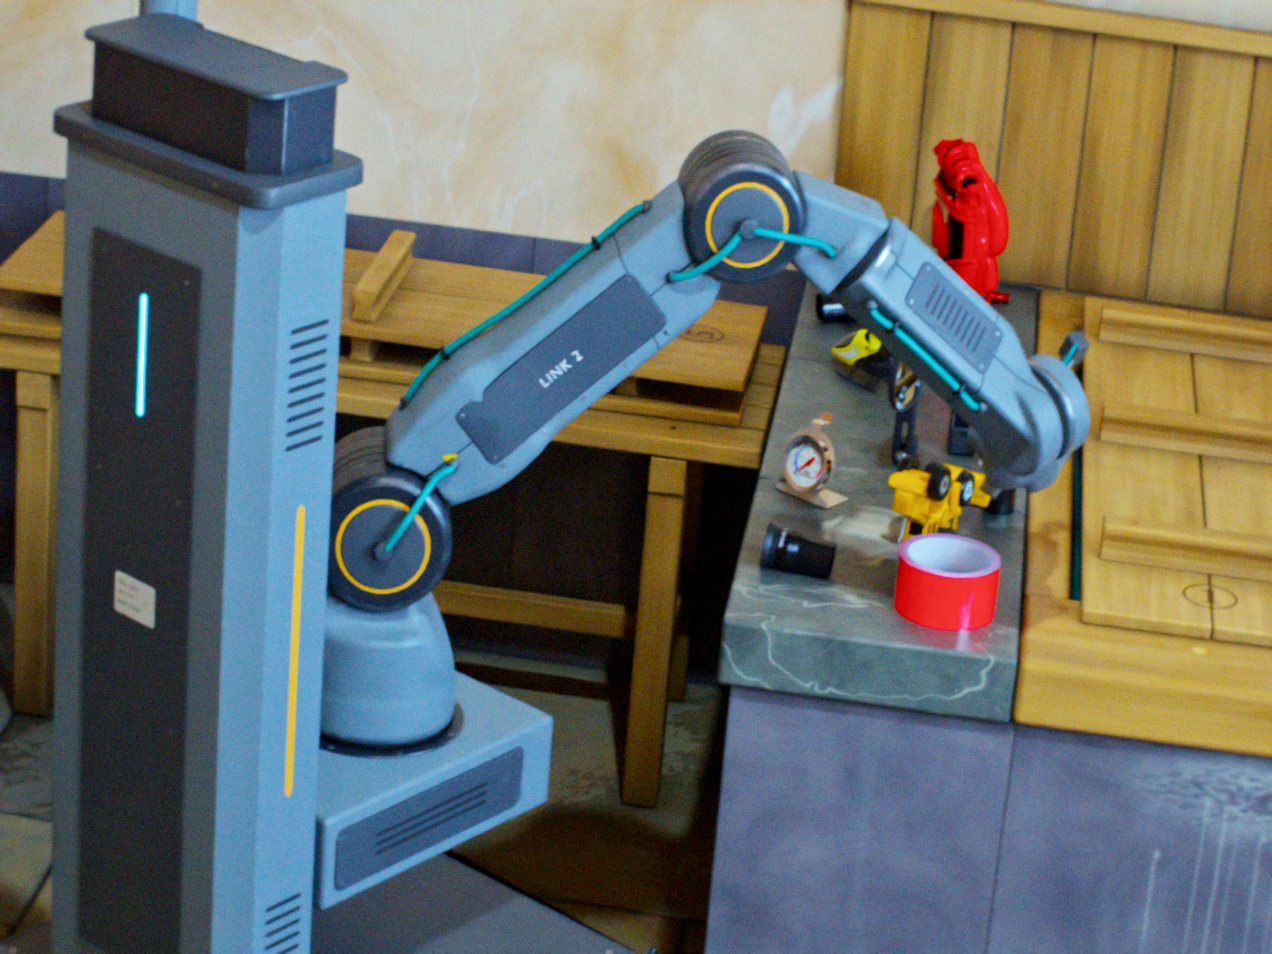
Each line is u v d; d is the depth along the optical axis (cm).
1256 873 309.1
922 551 314.3
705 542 413.8
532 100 398.1
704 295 284.0
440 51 397.6
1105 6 385.3
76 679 278.2
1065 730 306.9
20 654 393.2
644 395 379.6
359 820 283.5
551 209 402.3
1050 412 290.0
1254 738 303.4
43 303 389.7
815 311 382.4
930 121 391.4
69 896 285.5
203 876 273.3
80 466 271.7
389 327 377.8
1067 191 392.0
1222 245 391.6
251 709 267.6
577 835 382.0
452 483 287.5
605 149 398.9
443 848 293.9
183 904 275.7
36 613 391.1
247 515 261.8
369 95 400.5
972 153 373.3
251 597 264.2
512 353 284.3
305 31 398.9
